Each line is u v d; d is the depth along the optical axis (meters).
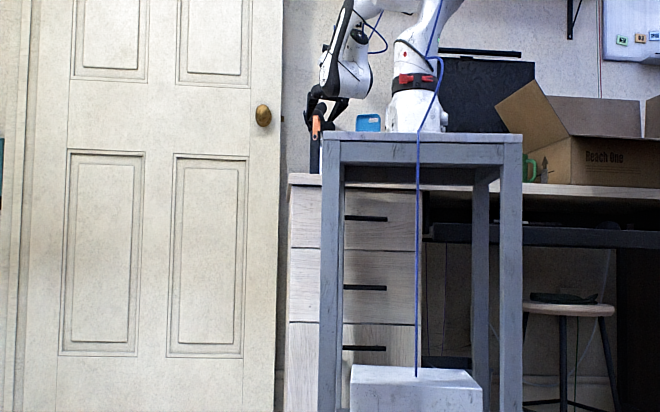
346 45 2.025
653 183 1.873
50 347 2.184
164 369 2.201
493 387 2.485
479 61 2.338
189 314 2.222
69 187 2.223
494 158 1.335
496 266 2.531
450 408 1.380
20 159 2.243
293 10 2.508
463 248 2.522
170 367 2.203
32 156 2.259
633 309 2.492
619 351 2.424
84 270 2.210
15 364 2.216
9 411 2.195
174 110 2.252
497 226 1.823
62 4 2.249
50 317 2.189
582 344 2.547
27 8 2.273
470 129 2.323
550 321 2.540
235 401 2.210
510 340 1.311
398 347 1.785
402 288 1.795
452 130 2.316
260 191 2.254
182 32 2.281
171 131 2.247
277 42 2.286
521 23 2.595
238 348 2.232
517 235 1.322
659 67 2.641
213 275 2.234
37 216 2.205
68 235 2.220
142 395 2.192
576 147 1.855
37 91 2.228
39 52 2.235
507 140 1.334
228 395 2.209
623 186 1.864
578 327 2.434
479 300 1.662
